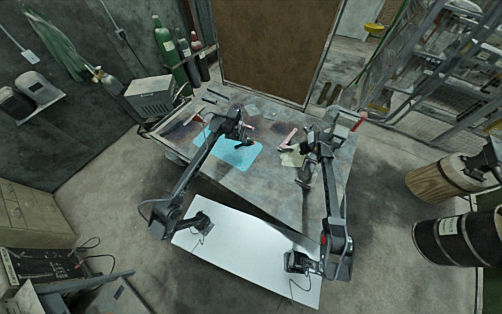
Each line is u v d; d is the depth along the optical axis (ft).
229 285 4.181
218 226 3.095
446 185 4.363
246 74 8.055
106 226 5.188
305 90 6.882
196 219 2.400
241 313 3.818
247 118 3.962
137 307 3.419
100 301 3.466
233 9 5.790
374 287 3.948
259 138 3.567
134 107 5.874
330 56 11.697
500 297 2.641
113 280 3.638
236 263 2.721
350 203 5.321
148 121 6.316
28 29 3.548
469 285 3.641
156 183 6.088
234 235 2.989
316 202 2.683
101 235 5.017
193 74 8.931
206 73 9.686
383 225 4.846
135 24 5.907
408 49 4.621
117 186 6.074
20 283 2.416
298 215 2.575
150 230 1.587
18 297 1.859
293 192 2.807
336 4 4.124
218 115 1.970
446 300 3.550
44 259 3.164
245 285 4.168
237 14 5.861
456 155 4.312
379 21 11.737
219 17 6.366
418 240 4.362
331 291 3.983
